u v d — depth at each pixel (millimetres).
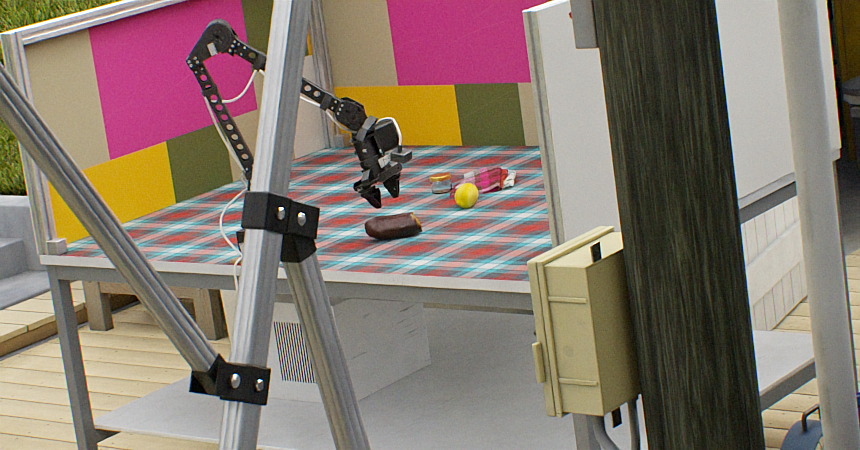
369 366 6111
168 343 7947
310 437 5829
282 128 2464
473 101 6671
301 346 6105
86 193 2245
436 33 6701
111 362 7819
